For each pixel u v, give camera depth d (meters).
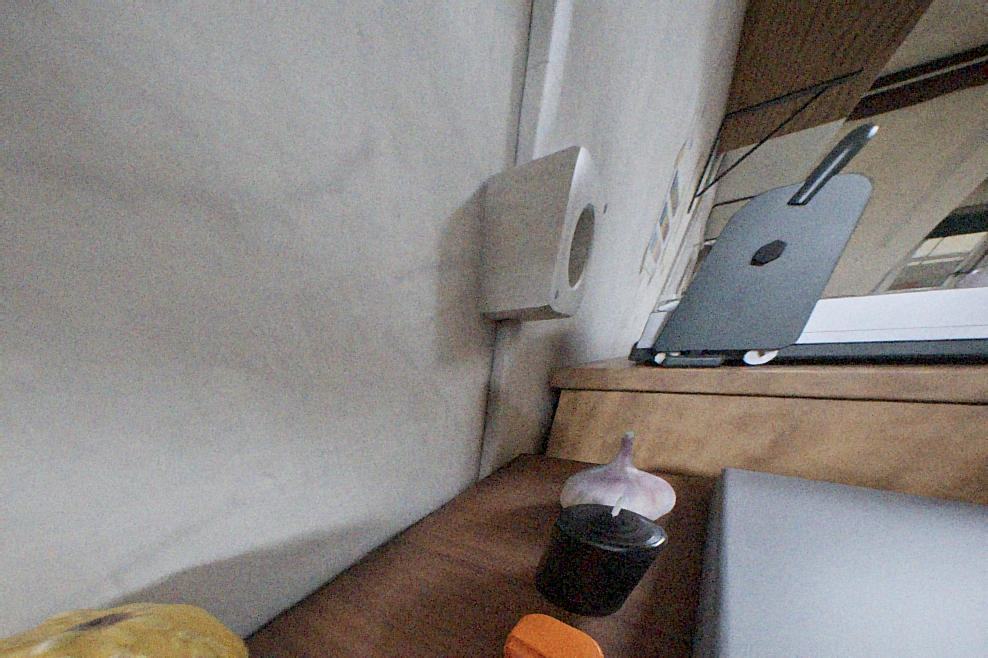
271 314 0.087
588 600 0.111
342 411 0.121
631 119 0.240
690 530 0.170
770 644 0.084
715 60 0.378
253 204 0.075
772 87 0.526
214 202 0.069
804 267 0.200
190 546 0.094
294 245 0.085
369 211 0.099
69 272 0.057
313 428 0.113
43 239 0.054
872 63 0.486
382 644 0.108
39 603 0.071
